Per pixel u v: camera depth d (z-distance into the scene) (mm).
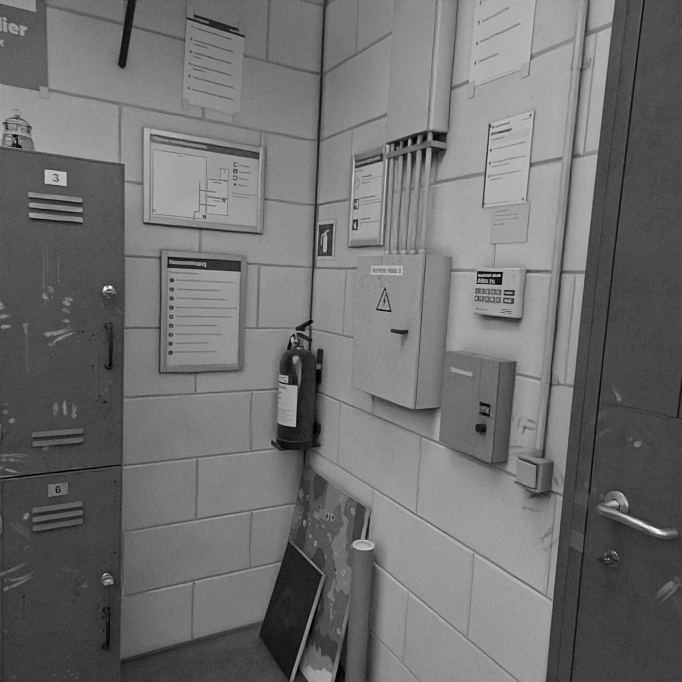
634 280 1132
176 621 2265
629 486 1148
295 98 2230
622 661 1170
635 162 1128
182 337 2126
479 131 1515
